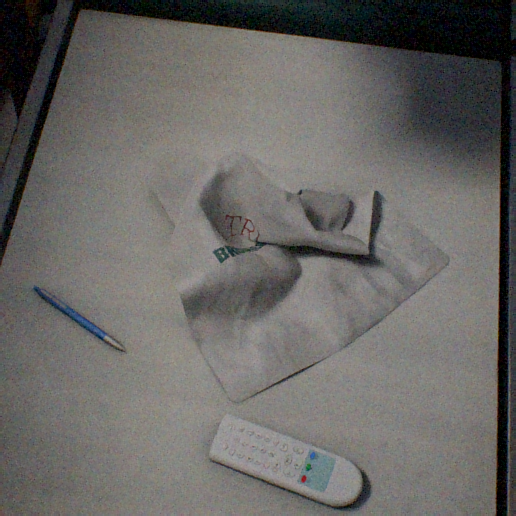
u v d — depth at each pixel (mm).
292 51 1421
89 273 1225
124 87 1376
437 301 1224
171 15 1497
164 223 1266
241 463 1085
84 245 1245
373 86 1394
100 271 1227
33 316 1193
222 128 1346
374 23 1472
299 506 1088
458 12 1471
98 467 1101
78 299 1206
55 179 1294
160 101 1366
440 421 1144
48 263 1230
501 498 1130
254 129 1348
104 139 1330
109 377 1156
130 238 1253
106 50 1409
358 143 1342
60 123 1340
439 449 1127
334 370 1172
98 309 1201
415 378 1170
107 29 1429
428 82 1401
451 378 1172
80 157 1313
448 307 1220
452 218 1287
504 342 1221
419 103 1381
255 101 1372
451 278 1241
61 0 1458
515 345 1200
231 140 1337
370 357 1182
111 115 1350
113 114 1351
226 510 1083
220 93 1377
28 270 1224
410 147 1342
